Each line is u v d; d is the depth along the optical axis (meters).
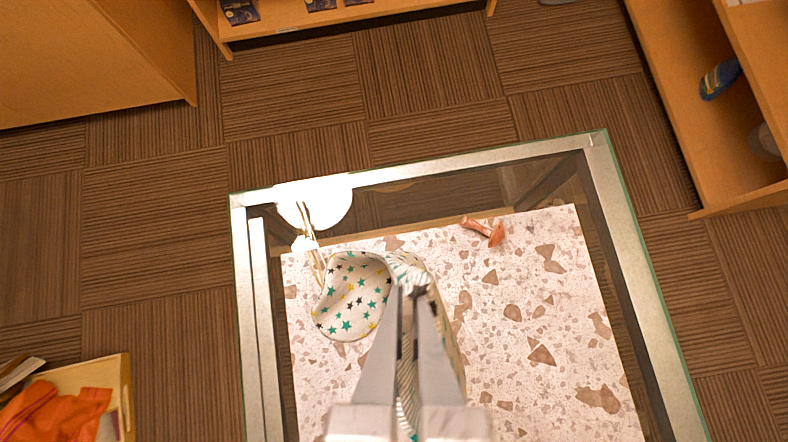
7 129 1.655
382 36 1.703
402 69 1.661
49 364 1.417
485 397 0.465
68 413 1.339
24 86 1.345
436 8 1.663
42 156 1.619
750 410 1.305
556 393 0.463
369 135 1.592
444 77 1.645
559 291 0.491
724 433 1.291
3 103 1.408
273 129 1.613
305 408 0.468
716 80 1.388
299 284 0.504
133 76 1.388
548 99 1.604
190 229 1.522
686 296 1.400
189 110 1.648
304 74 1.671
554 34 1.677
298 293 0.502
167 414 1.363
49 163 1.610
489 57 1.661
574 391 0.463
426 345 0.131
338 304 0.482
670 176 1.508
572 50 1.655
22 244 1.530
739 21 1.177
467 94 1.622
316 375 0.477
